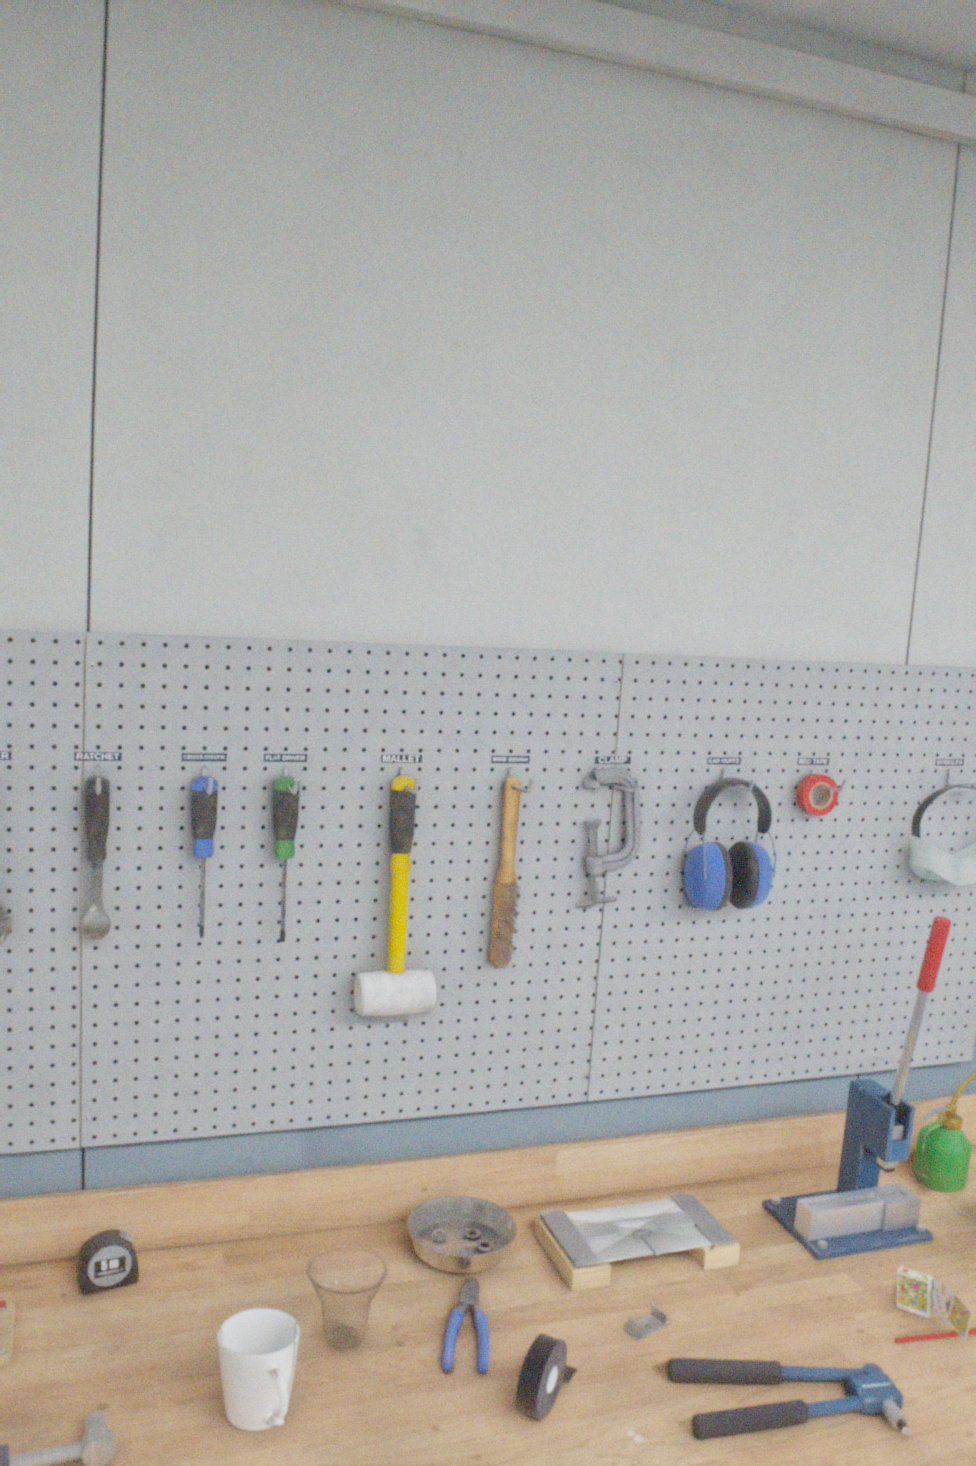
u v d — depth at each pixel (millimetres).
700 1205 1690
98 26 1326
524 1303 1495
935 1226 1734
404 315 1491
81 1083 1485
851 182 1666
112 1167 1538
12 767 1400
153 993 1497
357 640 1537
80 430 1389
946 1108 1843
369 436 1501
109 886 1458
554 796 1636
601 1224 1625
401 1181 1656
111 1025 1485
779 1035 1824
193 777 1471
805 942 1812
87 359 1379
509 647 1606
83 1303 1431
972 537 1827
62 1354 1335
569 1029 1701
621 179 1555
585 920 1682
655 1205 1690
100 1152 1530
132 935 1477
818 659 1769
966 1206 1797
